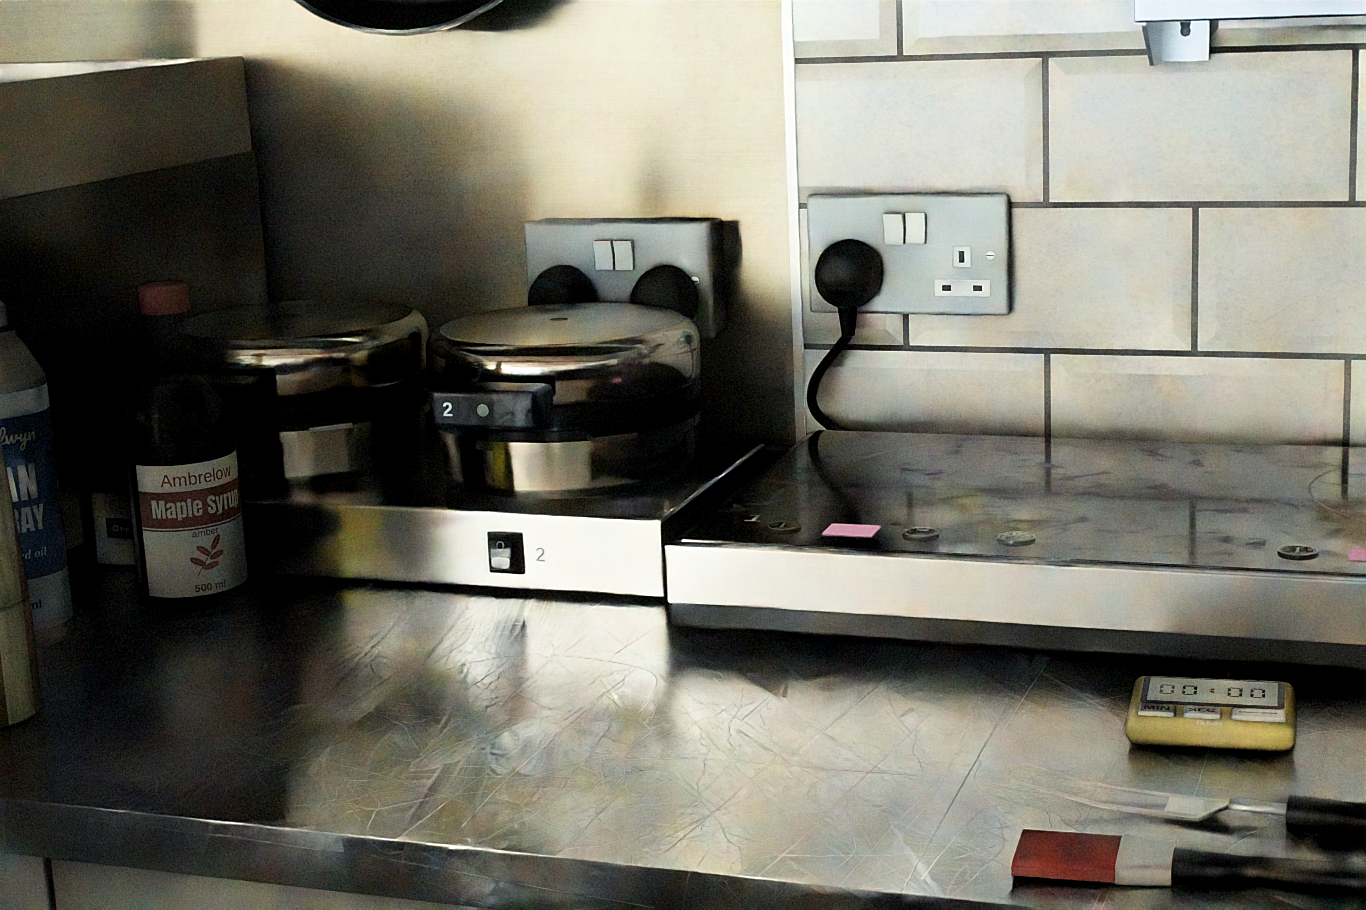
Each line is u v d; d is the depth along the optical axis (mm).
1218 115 1437
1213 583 1158
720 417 1604
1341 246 1430
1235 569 1161
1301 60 1413
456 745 1120
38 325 1420
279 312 1530
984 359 1529
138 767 1109
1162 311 1479
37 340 1420
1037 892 918
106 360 1494
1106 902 905
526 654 1262
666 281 1521
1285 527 1233
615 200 1592
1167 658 1178
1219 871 914
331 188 1668
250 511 1434
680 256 1544
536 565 1371
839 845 975
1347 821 957
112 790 1080
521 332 1406
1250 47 1423
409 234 1655
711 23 1537
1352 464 1369
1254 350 1466
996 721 1120
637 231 1550
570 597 1370
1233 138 1437
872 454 1453
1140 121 1455
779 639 1268
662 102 1563
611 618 1323
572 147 1594
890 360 1552
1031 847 942
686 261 1543
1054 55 1466
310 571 1429
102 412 1491
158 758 1121
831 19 1509
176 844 1046
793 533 1267
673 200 1577
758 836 989
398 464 1502
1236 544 1203
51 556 1310
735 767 1073
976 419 1540
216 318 1519
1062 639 1194
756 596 1248
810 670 1212
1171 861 919
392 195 1652
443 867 998
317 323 1478
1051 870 924
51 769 1112
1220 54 1430
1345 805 964
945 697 1159
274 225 1692
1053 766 1056
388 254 1665
